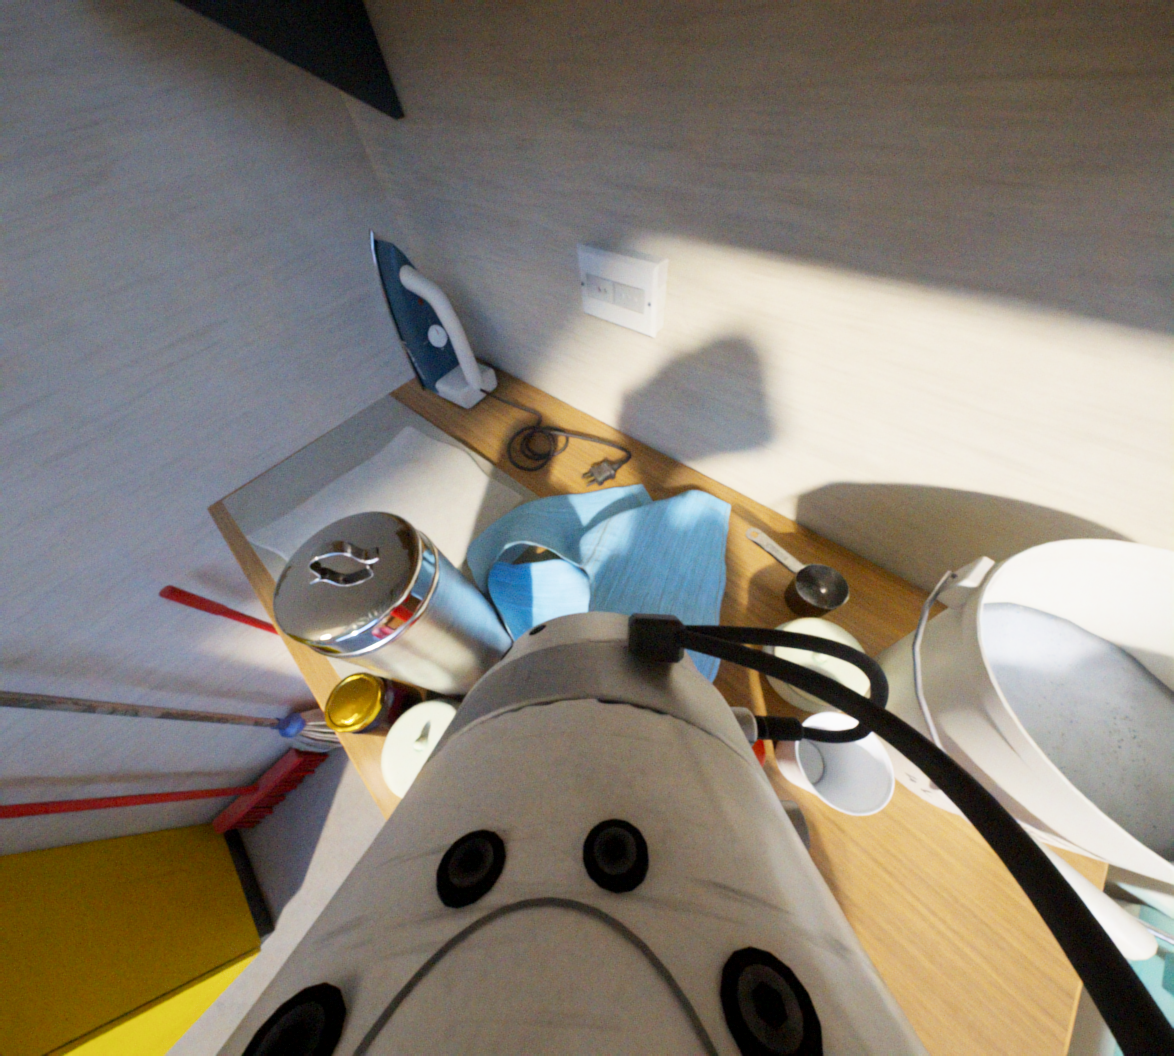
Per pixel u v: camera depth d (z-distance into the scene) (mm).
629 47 273
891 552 417
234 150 479
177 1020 815
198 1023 924
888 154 225
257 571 538
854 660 75
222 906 941
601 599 400
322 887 1040
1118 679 256
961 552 362
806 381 351
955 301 248
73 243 432
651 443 581
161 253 481
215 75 440
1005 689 261
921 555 394
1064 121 181
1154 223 183
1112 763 232
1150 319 202
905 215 237
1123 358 217
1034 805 203
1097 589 255
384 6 383
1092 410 240
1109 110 172
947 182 217
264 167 504
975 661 209
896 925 282
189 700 836
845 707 50
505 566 481
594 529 468
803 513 466
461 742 56
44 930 692
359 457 633
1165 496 244
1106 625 266
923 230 236
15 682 603
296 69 480
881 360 299
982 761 221
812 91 228
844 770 311
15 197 393
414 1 358
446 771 50
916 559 402
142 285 483
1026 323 233
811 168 251
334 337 667
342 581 227
